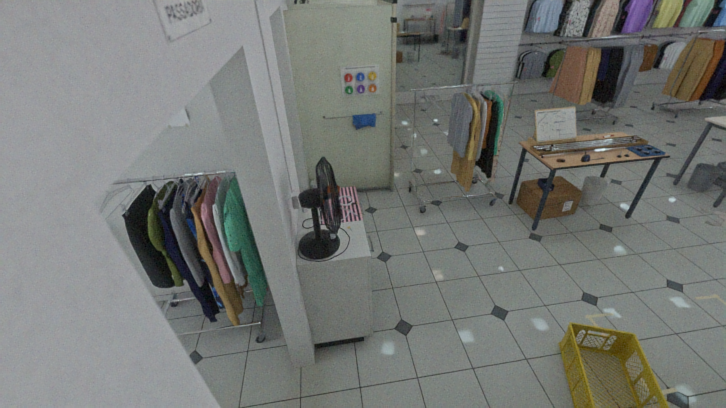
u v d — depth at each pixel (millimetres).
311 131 3684
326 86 3433
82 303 318
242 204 2164
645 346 2389
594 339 2447
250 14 1379
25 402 252
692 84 5597
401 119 6277
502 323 2583
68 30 340
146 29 500
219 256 2013
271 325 2638
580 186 4156
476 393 2162
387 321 2633
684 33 7044
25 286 263
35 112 290
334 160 3929
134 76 453
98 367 330
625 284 2858
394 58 3294
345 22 3127
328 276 2022
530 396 2136
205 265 2102
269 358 2409
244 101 1272
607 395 2120
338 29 3151
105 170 373
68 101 329
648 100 6689
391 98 3569
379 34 3229
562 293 2802
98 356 331
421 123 6073
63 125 320
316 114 3584
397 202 3999
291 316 2030
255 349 2471
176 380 474
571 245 3281
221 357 2428
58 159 309
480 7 6056
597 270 3000
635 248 3217
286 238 1684
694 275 2915
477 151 3470
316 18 3073
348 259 1966
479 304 2738
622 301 2715
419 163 4800
